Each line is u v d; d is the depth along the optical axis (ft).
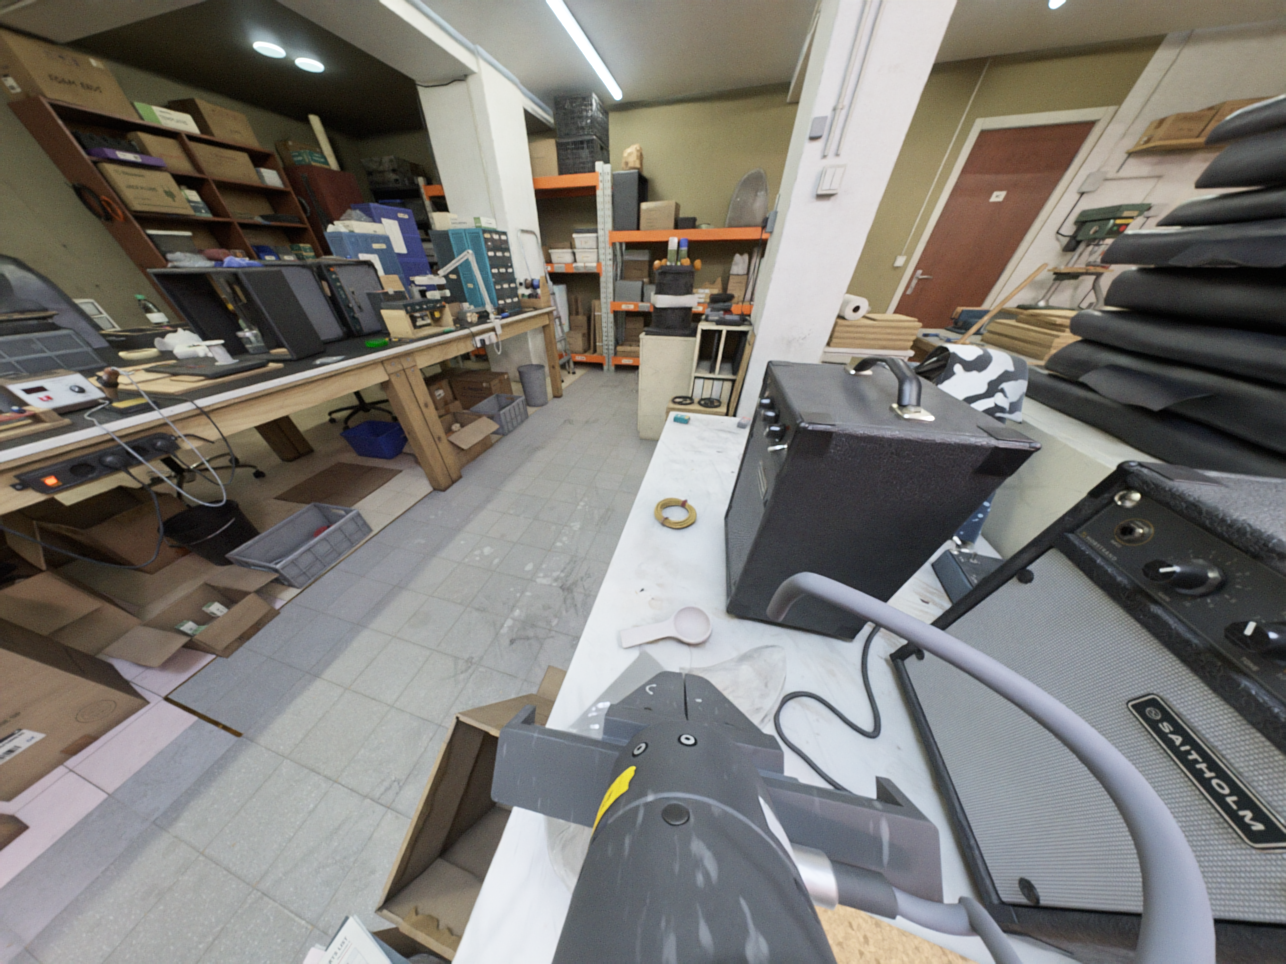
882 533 0.904
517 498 6.343
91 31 6.082
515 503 6.212
